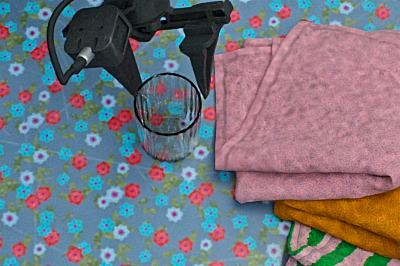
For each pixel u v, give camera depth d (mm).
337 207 868
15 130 945
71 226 911
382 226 849
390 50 933
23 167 932
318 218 884
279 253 906
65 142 942
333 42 947
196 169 935
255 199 892
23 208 916
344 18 999
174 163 936
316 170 860
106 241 906
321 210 877
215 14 798
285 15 999
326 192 864
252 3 1003
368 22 998
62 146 940
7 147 939
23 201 919
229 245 907
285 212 897
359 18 999
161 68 973
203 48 788
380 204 860
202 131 949
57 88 963
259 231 913
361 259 874
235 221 916
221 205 922
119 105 958
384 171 830
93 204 919
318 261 859
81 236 908
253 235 911
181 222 915
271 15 998
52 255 900
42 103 957
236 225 915
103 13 752
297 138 887
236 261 902
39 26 988
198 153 941
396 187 841
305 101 912
